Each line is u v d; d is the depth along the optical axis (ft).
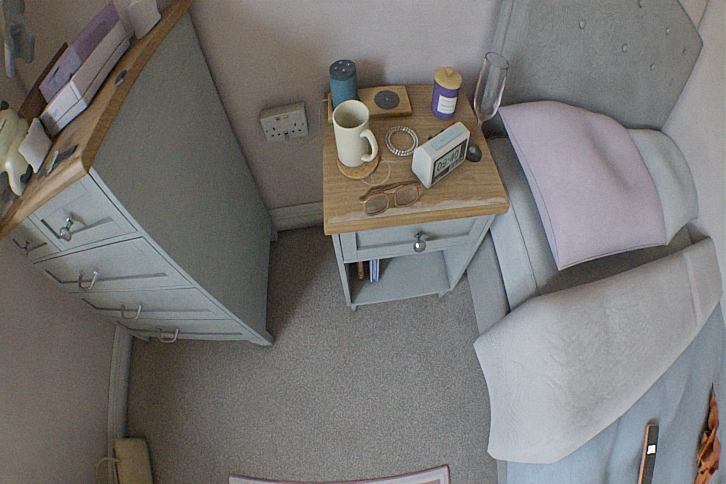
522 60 1.892
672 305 1.068
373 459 2.662
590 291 1.261
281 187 3.372
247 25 1.792
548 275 1.804
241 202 2.685
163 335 2.932
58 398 1.426
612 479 0.831
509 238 2.153
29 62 0.529
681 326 0.970
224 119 2.295
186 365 3.148
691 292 1.081
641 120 2.153
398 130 2.078
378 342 3.260
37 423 0.917
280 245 3.905
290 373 3.132
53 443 1.086
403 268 3.240
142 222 1.162
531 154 1.883
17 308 0.990
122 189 0.993
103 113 0.776
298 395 3.015
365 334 3.311
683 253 1.275
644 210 1.359
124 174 1.006
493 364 1.627
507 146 2.403
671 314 1.045
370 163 1.930
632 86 1.812
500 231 2.315
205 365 3.160
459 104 2.230
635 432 0.858
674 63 1.246
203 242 1.868
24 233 0.895
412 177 1.885
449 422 2.777
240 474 2.560
